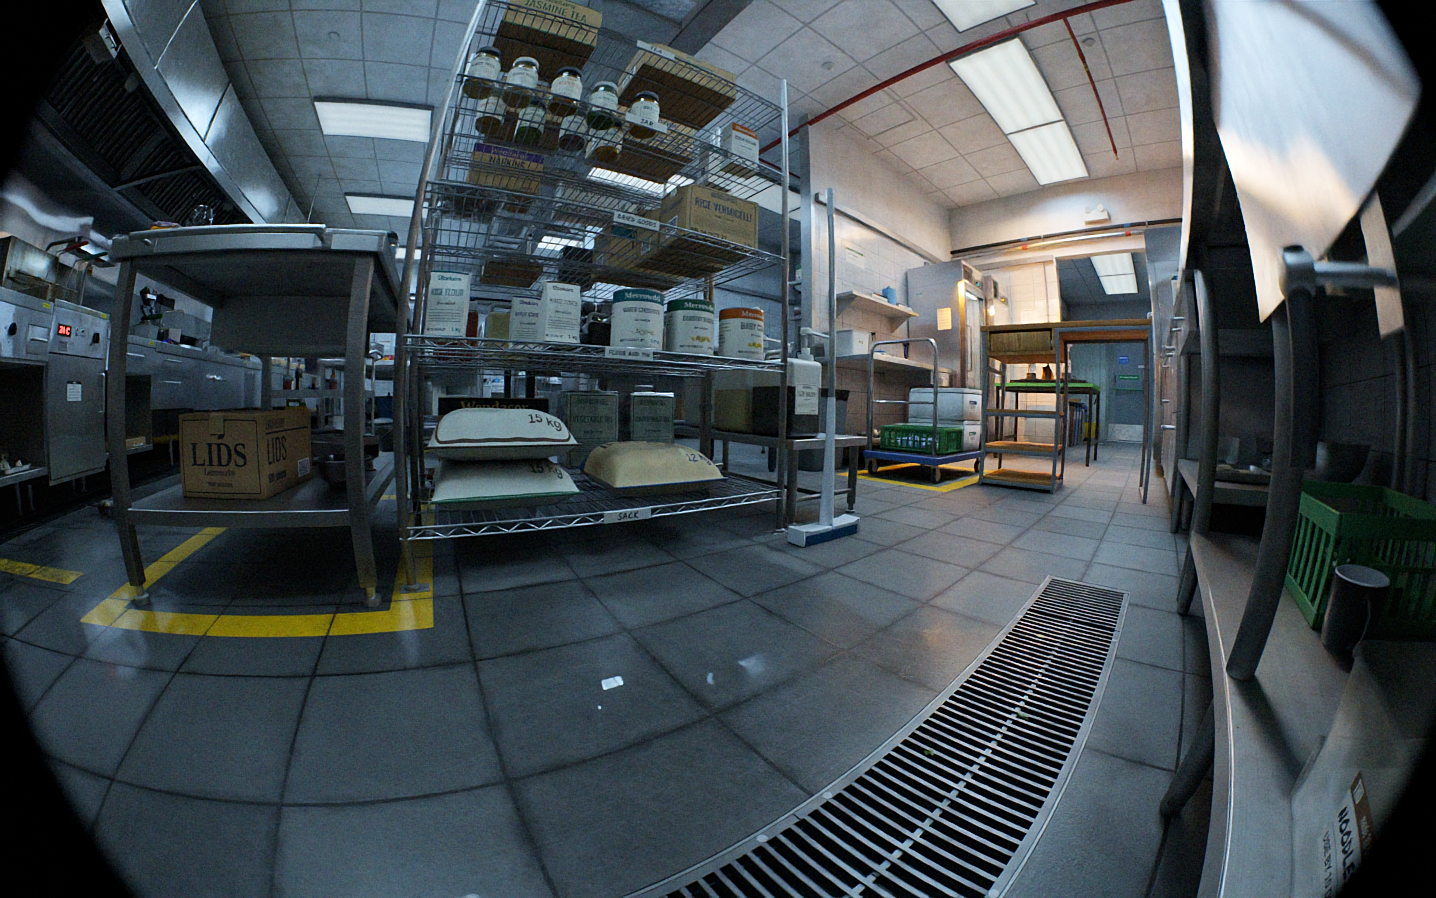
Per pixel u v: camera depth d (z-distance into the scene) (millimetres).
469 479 968
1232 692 179
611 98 1090
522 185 1463
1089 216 3548
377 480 987
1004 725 465
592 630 776
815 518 1716
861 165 3871
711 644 756
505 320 1650
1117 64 1785
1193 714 330
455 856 239
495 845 270
